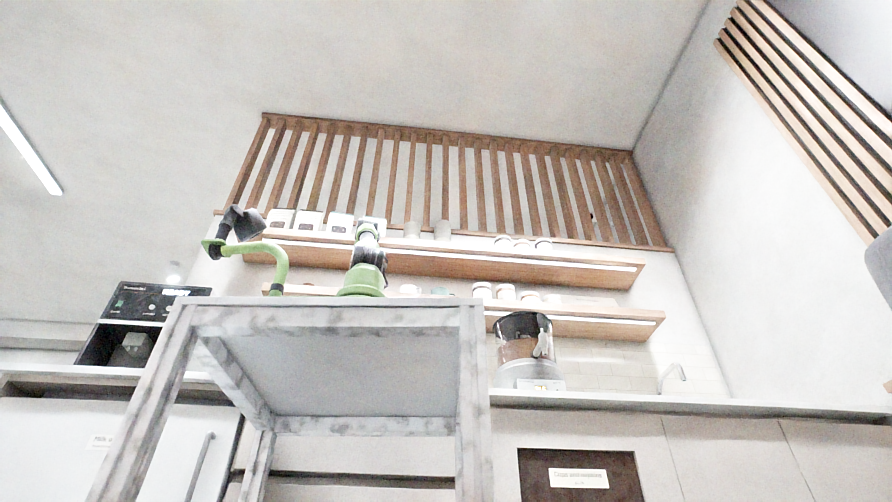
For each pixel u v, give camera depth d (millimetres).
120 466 598
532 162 3313
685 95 2634
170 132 3097
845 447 1315
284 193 3521
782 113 1885
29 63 2730
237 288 2124
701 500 1172
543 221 3768
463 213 2651
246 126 3067
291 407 1080
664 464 1219
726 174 2240
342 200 3581
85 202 3575
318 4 2488
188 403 1221
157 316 1472
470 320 753
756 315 1981
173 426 1124
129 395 1214
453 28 2592
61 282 4351
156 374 686
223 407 1168
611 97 2922
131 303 1488
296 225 2216
